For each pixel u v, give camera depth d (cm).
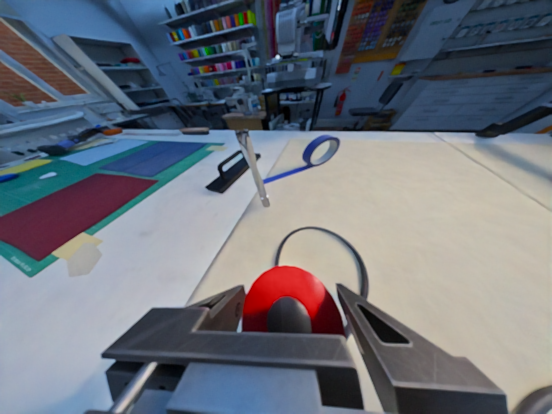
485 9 132.3
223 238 20.3
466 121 187.0
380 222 19.9
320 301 8.0
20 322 14.7
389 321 5.7
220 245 19.5
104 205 28.4
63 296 16.3
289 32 91.0
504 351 10.5
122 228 23.6
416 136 40.8
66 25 162.4
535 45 142.4
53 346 13.0
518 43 143.8
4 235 24.4
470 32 144.0
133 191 31.4
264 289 8.9
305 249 17.8
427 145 35.9
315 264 16.4
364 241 17.9
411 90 193.7
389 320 5.7
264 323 7.5
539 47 142.8
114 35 198.4
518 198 20.9
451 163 29.0
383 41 165.6
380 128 252.0
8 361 12.6
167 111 292.0
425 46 155.1
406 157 32.4
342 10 150.6
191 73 247.1
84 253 20.4
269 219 22.1
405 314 12.5
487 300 12.7
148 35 222.9
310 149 26.5
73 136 63.4
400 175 27.5
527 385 9.3
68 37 149.2
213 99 255.3
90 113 195.8
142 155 48.1
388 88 178.9
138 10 198.7
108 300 15.5
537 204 19.8
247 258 17.6
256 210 23.8
